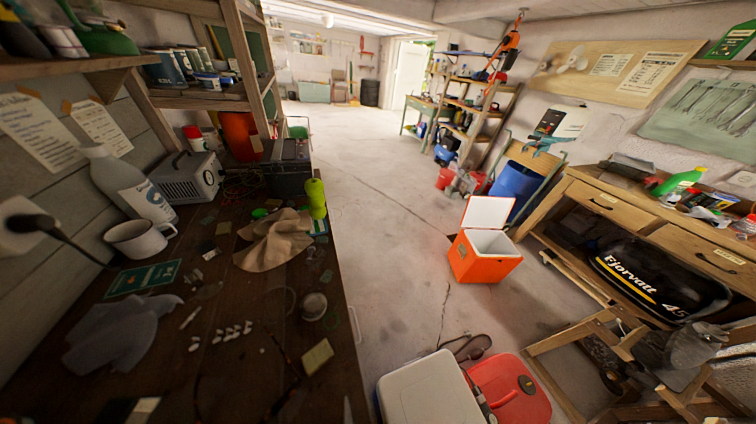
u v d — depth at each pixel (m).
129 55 0.492
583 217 1.761
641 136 1.488
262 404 0.330
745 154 1.125
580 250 1.683
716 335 0.739
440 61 3.457
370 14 2.990
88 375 0.332
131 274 0.470
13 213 0.326
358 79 6.219
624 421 0.947
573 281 1.533
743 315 1.141
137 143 0.618
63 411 0.299
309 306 0.433
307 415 0.326
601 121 1.678
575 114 1.508
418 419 0.672
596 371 1.138
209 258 0.526
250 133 0.871
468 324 1.260
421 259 1.634
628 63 1.487
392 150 3.530
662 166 1.417
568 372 1.116
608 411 0.967
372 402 0.922
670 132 1.347
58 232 0.358
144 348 0.361
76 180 0.445
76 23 0.413
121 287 0.445
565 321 1.356
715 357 1.057
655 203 1.146
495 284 1.528
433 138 3.579
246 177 0.831
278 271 0.525
